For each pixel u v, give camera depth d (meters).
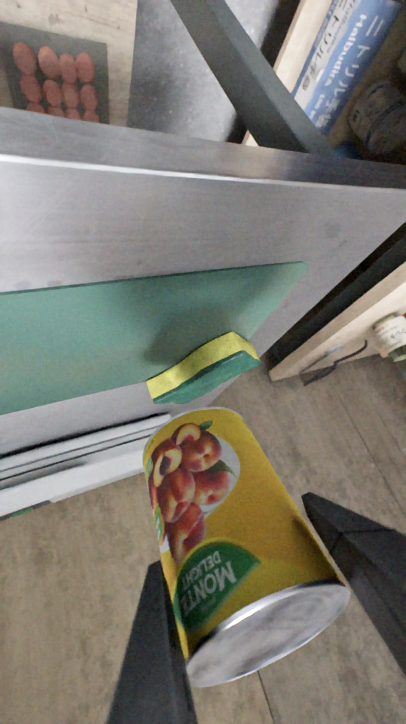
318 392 0.874
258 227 0.171
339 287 1.139
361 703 0.572
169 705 0.081
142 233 0.146
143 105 0.860
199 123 0.953
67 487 0.407
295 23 0.655
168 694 0.083
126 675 0.091
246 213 0.158
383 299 0.524
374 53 0.690
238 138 1.040
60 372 0.242
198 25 0.327
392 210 0.201
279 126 0.250
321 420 0.832
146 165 0.120
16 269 0.140
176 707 0.081
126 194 0.125
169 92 0.854
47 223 0.125
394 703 0.588
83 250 0.143
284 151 0.162
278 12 0.791
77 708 0.462
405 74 0.785
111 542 0.561
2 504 0.373
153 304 0.201
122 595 0.532
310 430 0.806
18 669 0.461
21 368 0.216
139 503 0.604
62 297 0.164
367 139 0.846
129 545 0.567
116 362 0.261
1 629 0.473
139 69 0.789
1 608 0.483
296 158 0.163
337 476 0.767
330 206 0.176
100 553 0.549
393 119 0.783
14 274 0.142
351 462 0.799
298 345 0.760
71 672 0.475
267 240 0.184
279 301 0.262
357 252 0.236
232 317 0.259
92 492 0.588
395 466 0.836
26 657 0.468
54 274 0.151
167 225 0.147
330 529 0.124
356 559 0.111
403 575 0.094
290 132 0.242
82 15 0.511
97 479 0.425
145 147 0.125
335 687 0.569
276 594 0.109
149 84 0.823
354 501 0.750
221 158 0.140
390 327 0.611
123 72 0.588
